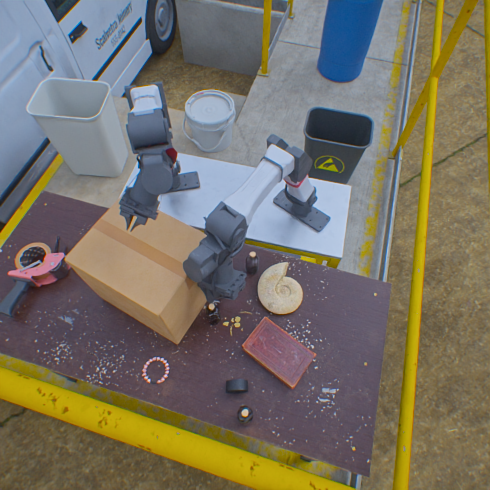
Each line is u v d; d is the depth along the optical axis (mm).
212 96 2376
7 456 2128
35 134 2458
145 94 843
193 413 952
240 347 1036
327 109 2129
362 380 997
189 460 626
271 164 827
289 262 1168
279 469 620
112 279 858
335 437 929
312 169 2247
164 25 3829
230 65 3791
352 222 2202
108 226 924
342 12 2397
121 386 982
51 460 2121
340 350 1035
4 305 1039
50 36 2405
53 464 2112
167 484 2072
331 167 2190
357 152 2032
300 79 2838
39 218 1237
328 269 1158
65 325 1060
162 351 1028
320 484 610
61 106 2185
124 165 2396
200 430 1650
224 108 2322
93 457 2131
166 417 1674
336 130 2227
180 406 960
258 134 2547
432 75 1941
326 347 1039
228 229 779
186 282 878
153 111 762
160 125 722
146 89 873
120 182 2327
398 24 3214
